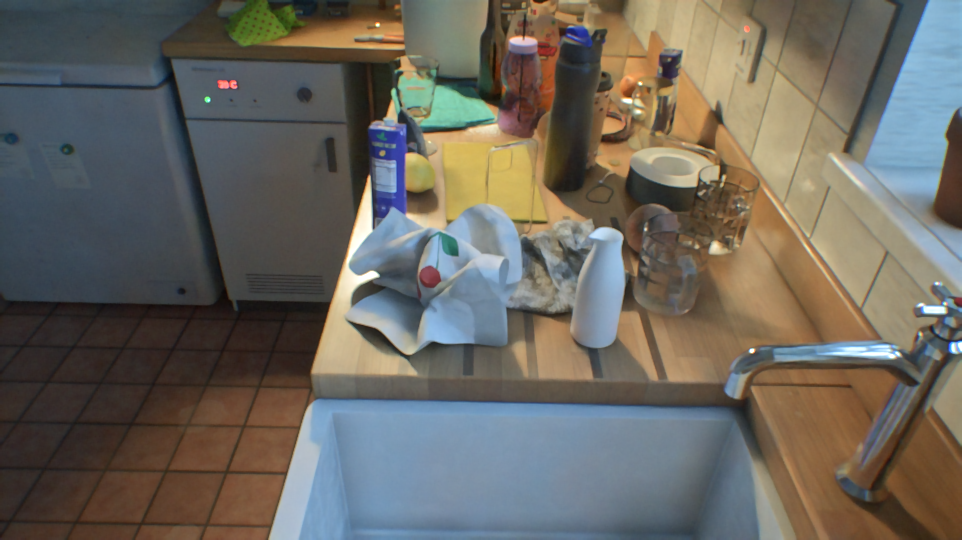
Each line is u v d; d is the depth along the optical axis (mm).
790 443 701
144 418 1908
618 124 1380
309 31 1849
